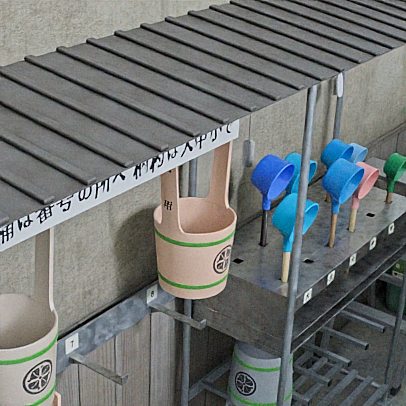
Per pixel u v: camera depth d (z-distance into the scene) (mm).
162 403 2978
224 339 3204
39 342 1838
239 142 2868
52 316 1956
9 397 1872
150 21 2308
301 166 2346
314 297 2873
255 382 2862
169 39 2171
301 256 2795
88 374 2567
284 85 2008
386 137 3866
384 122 3822
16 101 1740
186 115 1790
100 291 2495
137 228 2549
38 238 1923
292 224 2488
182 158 1839
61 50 1991
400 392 3707
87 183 1484
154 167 1768
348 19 2515
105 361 2619
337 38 2337
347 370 3843
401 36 2440
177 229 2302
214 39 2217
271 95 1923
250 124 2718
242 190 2979
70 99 1758
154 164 1764
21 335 2041
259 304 2652
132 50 2071
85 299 2448
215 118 1782
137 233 2557
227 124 1941
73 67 1932
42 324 2004
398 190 4218
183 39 2156
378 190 3276
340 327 4140
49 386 1938
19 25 1937
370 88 3590
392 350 3515
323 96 3262
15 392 1869
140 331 2727
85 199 1620
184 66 2025
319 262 2764
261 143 2988
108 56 2017
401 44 2408
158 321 2795
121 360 2690
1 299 1999
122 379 2272
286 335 2591
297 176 2786
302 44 2280
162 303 2690
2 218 1345
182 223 2523
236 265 2728
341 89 3163
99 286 2484
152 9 2299
